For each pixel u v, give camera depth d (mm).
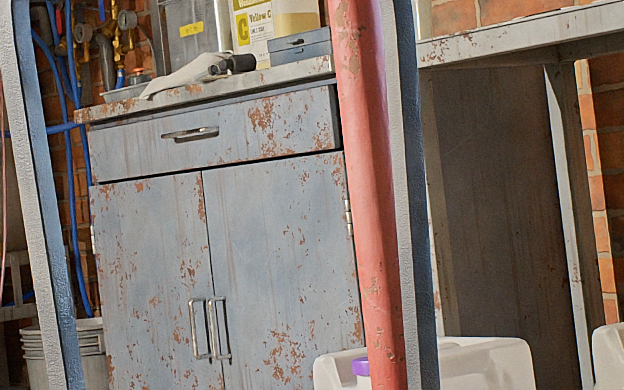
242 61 2906
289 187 2840
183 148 3102
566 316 2990
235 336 2998
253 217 2931
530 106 2994
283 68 2815
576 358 2993
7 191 4393
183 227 3117
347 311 2730
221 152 3001
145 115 3240
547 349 2951
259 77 2873
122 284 3310
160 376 3213
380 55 669
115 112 3272
